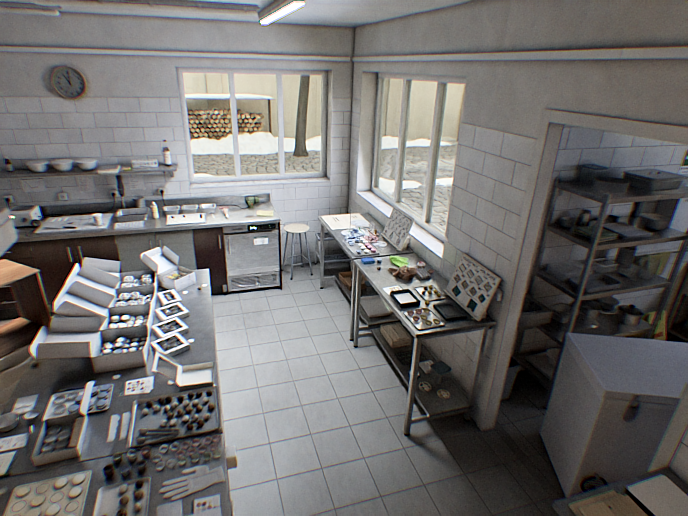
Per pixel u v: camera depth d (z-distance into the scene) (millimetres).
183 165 4855
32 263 4175
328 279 5134
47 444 1872
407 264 3673
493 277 2825
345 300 4907
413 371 2878
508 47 2526
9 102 4160
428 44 3365
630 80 1842
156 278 3220
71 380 2259
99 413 2053
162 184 4870
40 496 1643
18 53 4034
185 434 1944
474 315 2903
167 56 4393
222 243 4657
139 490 1661
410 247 4011
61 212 4666
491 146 2756
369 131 5022
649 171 3089
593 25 1984
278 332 4290
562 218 3179
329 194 5512
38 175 4233
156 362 2192
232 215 4776
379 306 4480
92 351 2313
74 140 4446
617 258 3458
